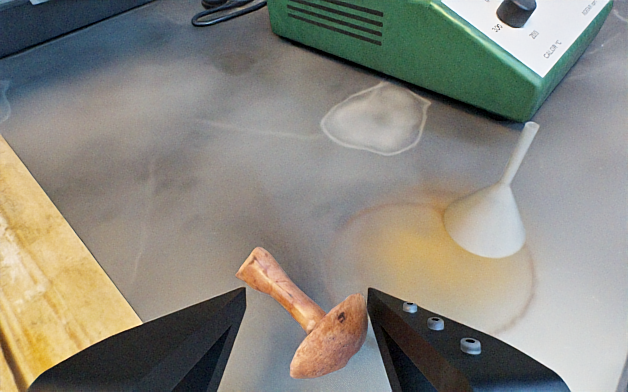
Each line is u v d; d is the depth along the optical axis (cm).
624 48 34.3
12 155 29.6
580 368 16.1
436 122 28.7
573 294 18.4
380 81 33.4
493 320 17.8
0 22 41.1
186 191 25.5
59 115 33.4
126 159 28.4
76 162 28.6
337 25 32.3
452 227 21.7
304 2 33.3
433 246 20.9
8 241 23.4
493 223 21.8
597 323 17.4
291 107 31.6
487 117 28.7
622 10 39.7
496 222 21.8
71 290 20.6
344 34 32.4
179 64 38.6
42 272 21.6
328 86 33.5
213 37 42.6
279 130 29.5
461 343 8.0
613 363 16.1
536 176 24.1
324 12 32.4
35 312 19.8
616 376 15.8
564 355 16.5
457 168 25.1
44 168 28.4
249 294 19.7
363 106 30.9
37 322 19.4
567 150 25.5
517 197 23.0
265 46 40.0
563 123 27.5
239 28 43.8
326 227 22.5
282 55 38.3
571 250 20.1
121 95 35.1
